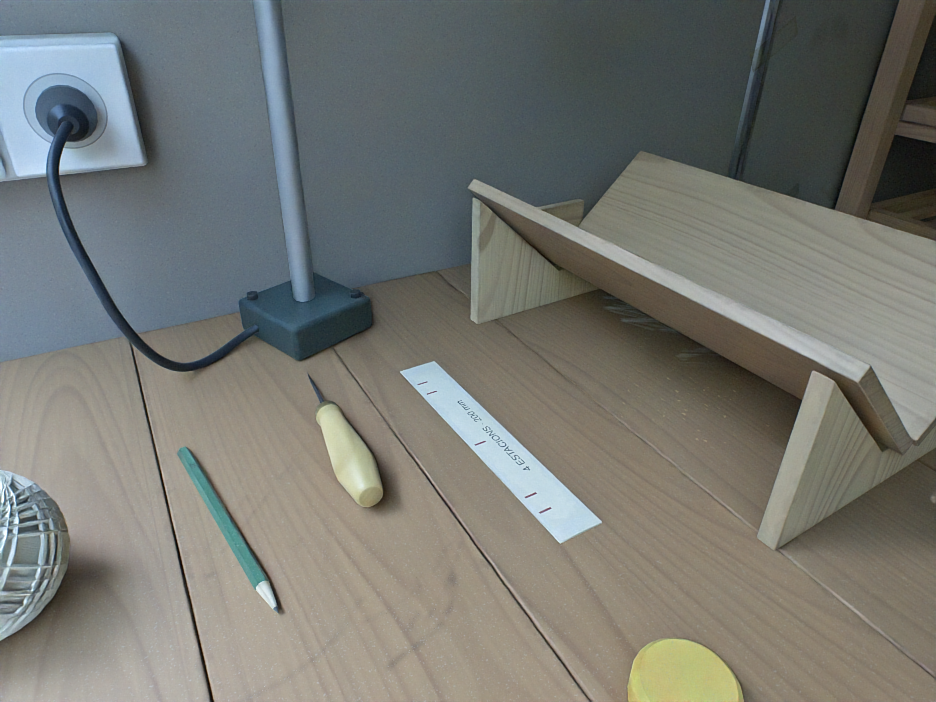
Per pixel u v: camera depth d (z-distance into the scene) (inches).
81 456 16.48
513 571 13.58
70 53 17.59
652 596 13.09
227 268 23.98
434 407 18.40
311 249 25.25
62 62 17.59
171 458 16.46
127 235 21.83
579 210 24.02
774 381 16.81
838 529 14.72
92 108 17.78
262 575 13.07
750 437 17.52
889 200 41.42
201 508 14.99
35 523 11.79
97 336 22.83
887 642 12.28
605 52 27.70
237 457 16.53
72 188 20.44
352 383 19.46
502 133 27.04
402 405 18.55
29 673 11.51
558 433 17.55
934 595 13.21
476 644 12.12
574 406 18.62
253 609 12.70
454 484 15.80
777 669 11.78
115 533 14.31
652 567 13.72
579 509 15.06
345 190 24.84
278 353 20.87
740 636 12.35
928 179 43.22
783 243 19.15
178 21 19.81
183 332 21.94
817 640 12.30
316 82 22.55
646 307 19.37
